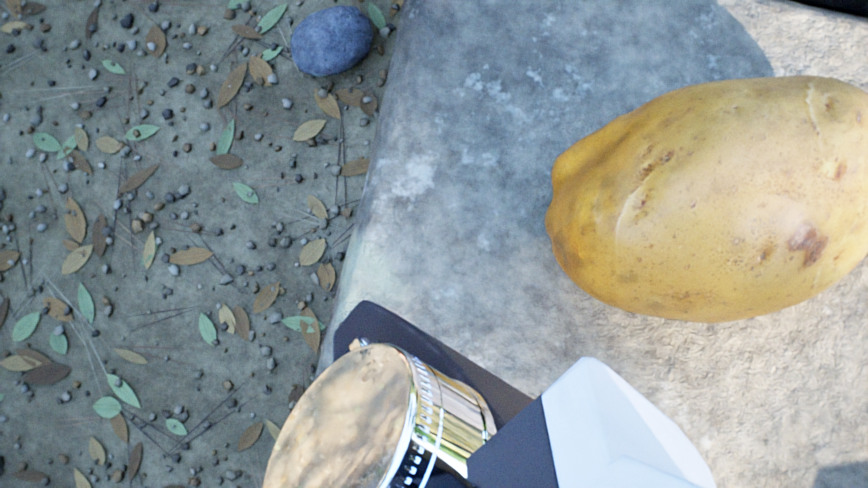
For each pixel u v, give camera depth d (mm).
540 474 84
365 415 107
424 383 106
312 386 119
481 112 383
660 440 91
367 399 108
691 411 374
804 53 381
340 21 1062
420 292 380
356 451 104
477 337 378
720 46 382
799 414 372
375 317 149
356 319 152
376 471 100
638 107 350
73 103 1122
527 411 92
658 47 383
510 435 91
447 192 382
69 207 1117
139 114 1124
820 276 322
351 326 152
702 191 305
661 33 383
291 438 116
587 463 79
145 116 1120
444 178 382
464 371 127
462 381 125
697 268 311
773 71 381
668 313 331
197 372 1097
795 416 372
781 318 375
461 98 384
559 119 382
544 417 89
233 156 1114
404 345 139
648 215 310
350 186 1111
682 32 383
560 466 82
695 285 316
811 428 372
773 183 303
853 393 372
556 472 83
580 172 337
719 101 318
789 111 312
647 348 376
